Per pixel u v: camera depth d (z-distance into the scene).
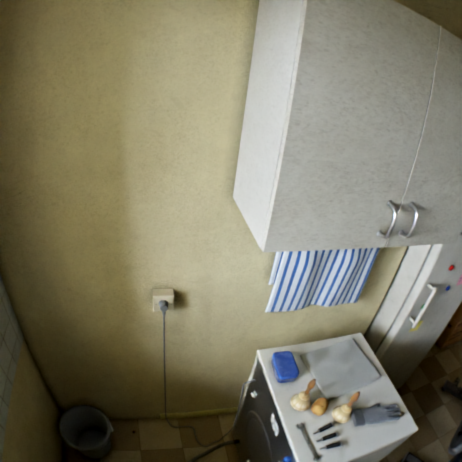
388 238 0.889
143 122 0.891
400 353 1.647
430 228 0.914
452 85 0.660
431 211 0.876
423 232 0.915
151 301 1.240
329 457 0.874
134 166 0.955
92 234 1.040
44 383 1.389
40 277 1.080
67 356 1.323
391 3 0.526
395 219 0.795
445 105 0.690
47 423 1.284
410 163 0.765
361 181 0.761
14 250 0.999
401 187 0.799
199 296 1.275
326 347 1.329
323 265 1.221
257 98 0.820
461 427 1.357
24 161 0.857
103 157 0.918
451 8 0.810
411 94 0.659
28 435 1.004
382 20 0.549
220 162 1.007
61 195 0.945
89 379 1.438
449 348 2.390
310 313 1.480
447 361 2.251
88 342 1.297
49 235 1.005
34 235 0.991
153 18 0.736
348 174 0.743
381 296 1.555
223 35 0.802
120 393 1.543
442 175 0.812
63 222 0.993
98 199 0.983
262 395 1.246
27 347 1.244
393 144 0.724
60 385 1.434
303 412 1.047
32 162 0.866
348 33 0.560
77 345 1.295
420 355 1.772
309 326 1.533
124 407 1.628
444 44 0.593
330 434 0.942
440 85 0.656
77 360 1.348
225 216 1.112
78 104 0.817
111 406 1.604
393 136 0.712
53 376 1.386
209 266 1.208
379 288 1.514
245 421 1.455
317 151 0.696
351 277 1.279
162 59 0.807
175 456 1.538
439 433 1.623
